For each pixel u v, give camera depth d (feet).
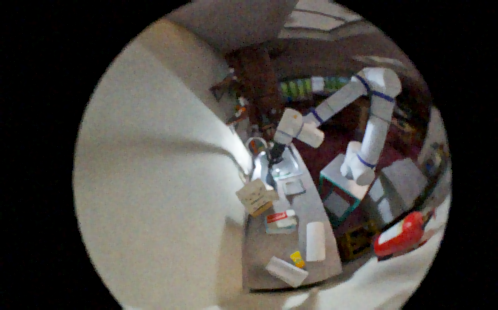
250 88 5.621
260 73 4.887
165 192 0.845
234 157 3.088
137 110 0.452
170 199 0.891
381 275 0.401
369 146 1.313
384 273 0.384
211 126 2.066
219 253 1.372
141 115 0.523
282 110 6.834
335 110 1.513
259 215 2.756
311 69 13.206
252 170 4.062
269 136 5.040
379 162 5.316
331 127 10.335
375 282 0.369
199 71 1.551
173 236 0.776
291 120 1.631
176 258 0.684
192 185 1.293
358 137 6.954
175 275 0.556
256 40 2.751
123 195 0.365
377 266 0.727
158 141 0.806
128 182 0.433
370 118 1.065
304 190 2.843
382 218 2.387
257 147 5.168
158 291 0.269
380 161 5.321
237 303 0.909
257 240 2.307
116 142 0.289
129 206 0.405
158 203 0.727
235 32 1.599
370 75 0.567
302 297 0.976
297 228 2.242
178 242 0.805
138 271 0.228
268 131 5.533
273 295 1.322
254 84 5.436
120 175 0.353
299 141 9.872
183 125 1.230
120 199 0.328
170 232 0.760
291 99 16.718
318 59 7.394
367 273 0.756
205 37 1.282
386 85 0.391
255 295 1.371
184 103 1.222
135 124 0.473
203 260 1.020
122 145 0.361
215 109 2.343
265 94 5.981
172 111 0.990
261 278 1.661
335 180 2.657
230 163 2.724
